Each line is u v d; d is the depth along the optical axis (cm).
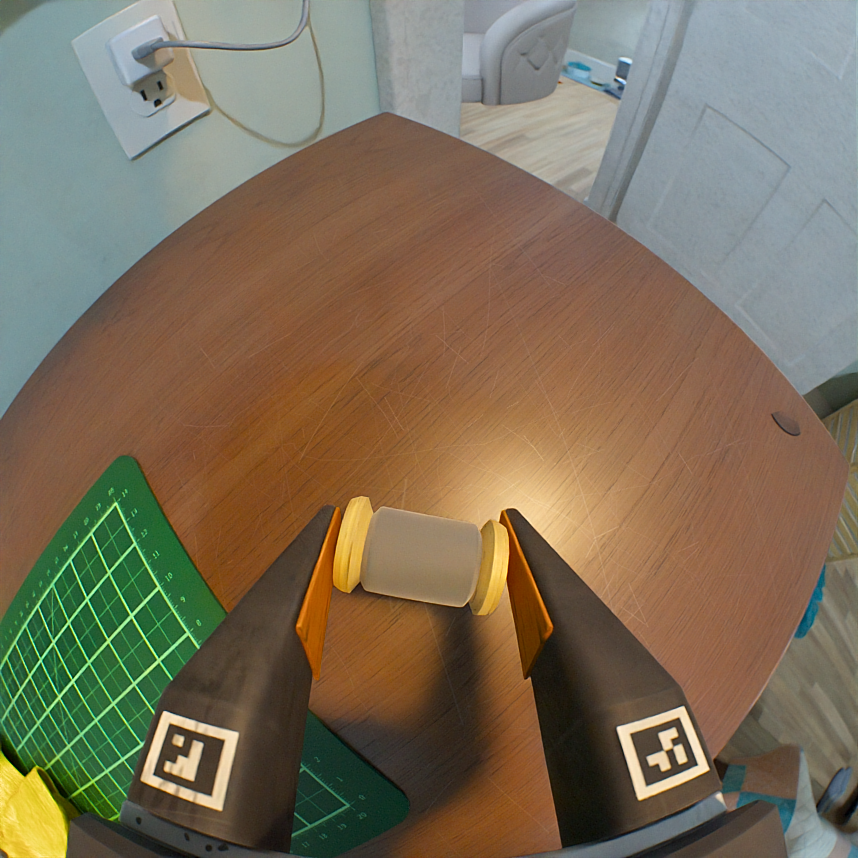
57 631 12.2
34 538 14.2
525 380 17.1
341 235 20.7
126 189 18.5
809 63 23.2
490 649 13.2
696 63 49.2
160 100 14.9
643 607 13.4
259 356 17.8
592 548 14.4
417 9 19.8
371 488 15.5
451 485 15.5
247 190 23.1
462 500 15.3
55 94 8.6
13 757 7.2
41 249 15.6
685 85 57.2
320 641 7.6
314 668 7.0
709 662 12.2
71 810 6.7
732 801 39.8
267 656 5.3
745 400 16.7
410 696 12.5
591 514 14.9
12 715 9.0
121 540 14.3
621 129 86.7
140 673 12.0
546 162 155.4
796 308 73.3
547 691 6.1
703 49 44.1
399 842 9.7
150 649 12.5
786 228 62.2
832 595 80.5
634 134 84.1
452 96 31.5
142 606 13.2
